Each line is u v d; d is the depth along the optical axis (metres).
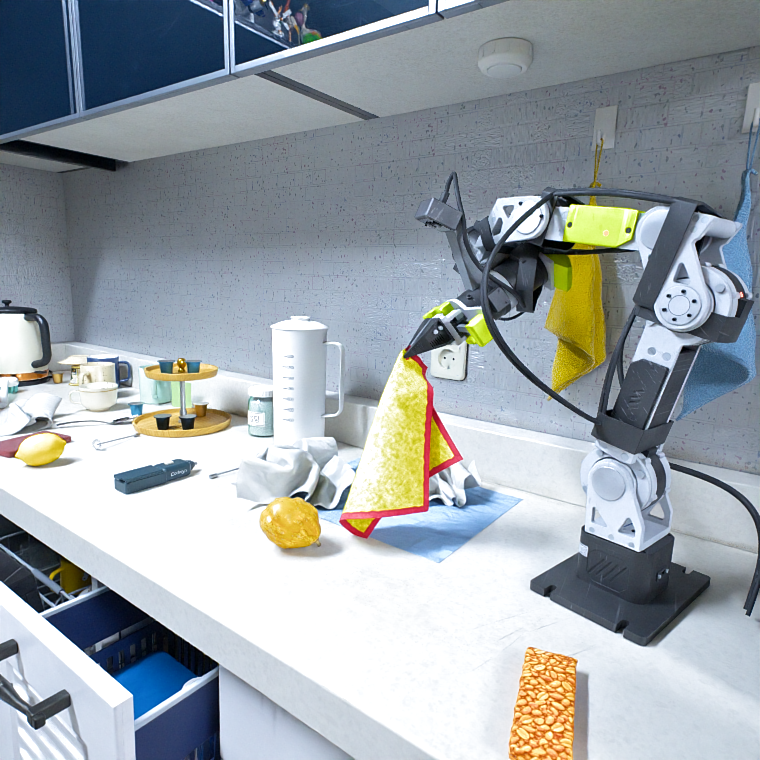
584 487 0.622
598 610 0.569
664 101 0.776
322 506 0.823
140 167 1.558
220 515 0.783
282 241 1.260
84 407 1.370
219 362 1.458
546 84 0.858
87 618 0.776
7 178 1.709
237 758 0.596
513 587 0.624
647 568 0.576
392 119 1.044
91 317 1.839
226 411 1.369
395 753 0.426
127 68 0.955
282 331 1.020
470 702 0.452
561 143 0.865
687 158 0.768
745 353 0.691
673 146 0.776
